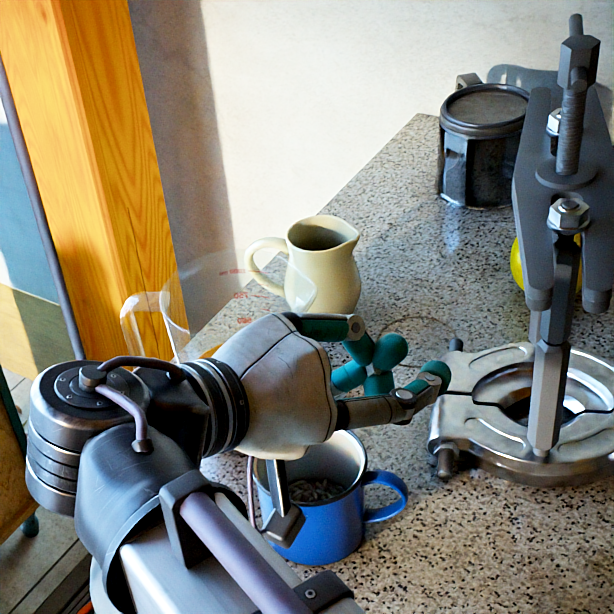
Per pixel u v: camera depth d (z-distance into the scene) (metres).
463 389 0.843
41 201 1.611
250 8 1.333
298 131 1.407
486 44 1.147
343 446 0.777
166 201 1.688
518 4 1.095
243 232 1.610
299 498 0.810
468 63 1.176
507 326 0.931
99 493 0.499
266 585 0.383
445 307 0.969
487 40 1.143
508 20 1.113
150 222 1.540
